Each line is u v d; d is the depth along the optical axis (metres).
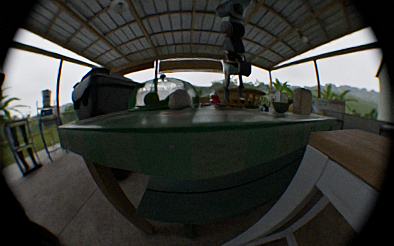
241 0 0.059
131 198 0.536
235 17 0.098
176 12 0.974
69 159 0.537
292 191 0.057
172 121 0.100
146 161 0.090
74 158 0.641
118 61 2.365
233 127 0.092
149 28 1.344
